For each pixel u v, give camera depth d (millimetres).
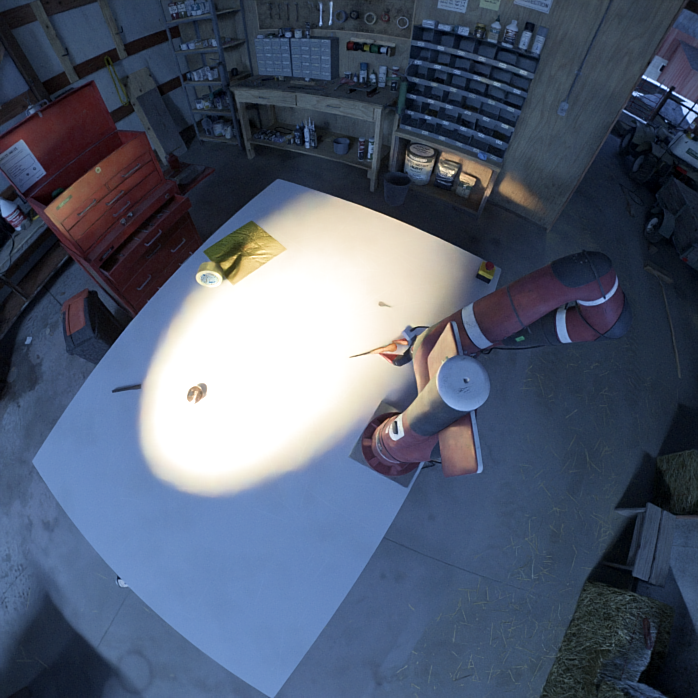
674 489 1248
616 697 597
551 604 1168
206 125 3068
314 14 1804
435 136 2180
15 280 1923
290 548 795
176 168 1734
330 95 2015
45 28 1253
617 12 932
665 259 2587
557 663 959
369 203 2642
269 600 709
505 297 575
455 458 467
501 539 1397
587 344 1997
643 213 3032
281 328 1151
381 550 1404
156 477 874
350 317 1176
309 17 1840
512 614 1169
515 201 2544
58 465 848
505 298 574
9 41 1069
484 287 1258
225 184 2821
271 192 1544
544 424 1717
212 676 997
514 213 2656
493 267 1212
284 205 1487
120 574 695
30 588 1071
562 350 1971
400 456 733
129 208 1359
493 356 1948
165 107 2717
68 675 860
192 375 1055
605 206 2969
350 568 768
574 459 1593
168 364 1073
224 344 1117
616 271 2401
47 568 1157
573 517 1414
